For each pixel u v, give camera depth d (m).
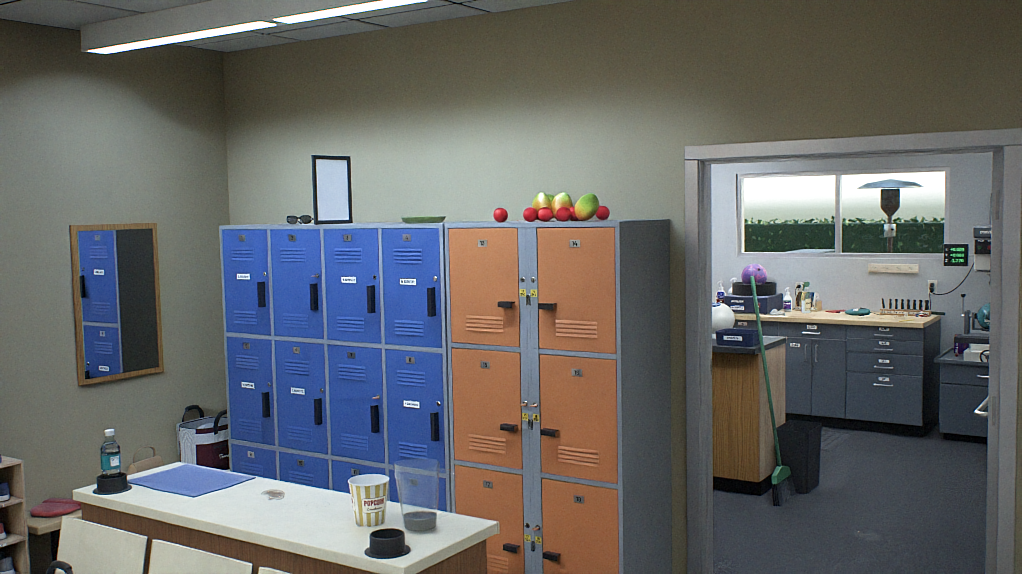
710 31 4.124
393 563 2.700
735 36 4.067
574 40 4.474
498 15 4.684
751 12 4.024
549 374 4.134
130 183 5.246
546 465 4.177
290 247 4.899
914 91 3.710
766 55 4.004
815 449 6.462
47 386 4.890
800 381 8.254
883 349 7.830
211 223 5.692
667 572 4.365
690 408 4.287
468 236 4.306
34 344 4.829
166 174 5.431
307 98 5.390
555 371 4.117
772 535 5.591
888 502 6.156
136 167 5.274
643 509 4.150
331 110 5.302
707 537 4.348
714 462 6.448
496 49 4.704
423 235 4.440
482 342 4.309
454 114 4.866
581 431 4.071
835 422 8.192
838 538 5.520
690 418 4.290
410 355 4.534
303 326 4.889
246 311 5.105
